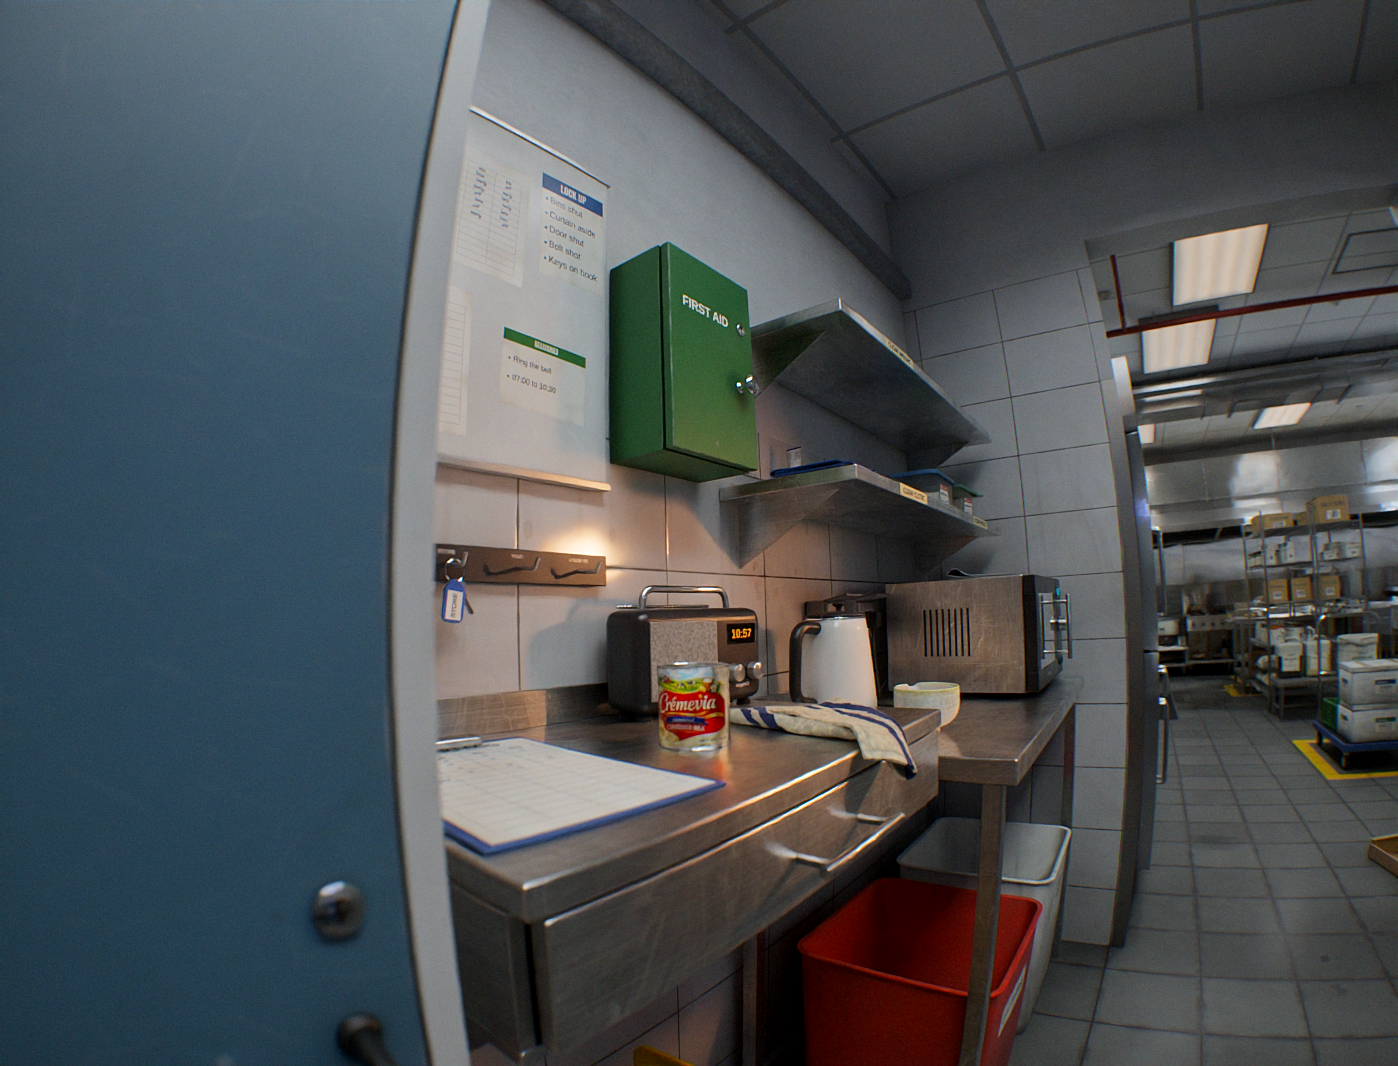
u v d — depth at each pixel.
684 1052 0.982
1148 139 1.528
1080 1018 1.220
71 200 0.145
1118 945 1.509
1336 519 3.798
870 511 1.331
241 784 0.187
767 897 0.476
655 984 0.372
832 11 1.321
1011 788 1.819
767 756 0.613
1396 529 5.398
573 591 0.899
